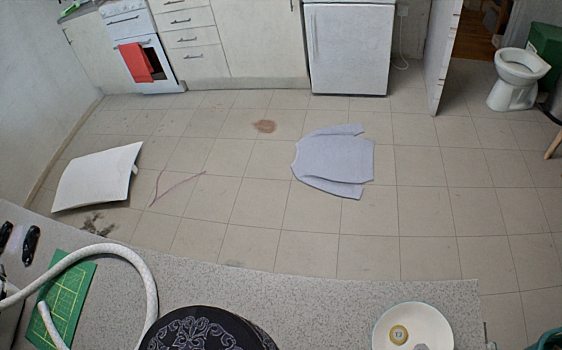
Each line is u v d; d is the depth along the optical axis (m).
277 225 1.380
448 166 1.603
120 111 2.064
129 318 0.292
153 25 1.651
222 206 1.453
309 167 1.610
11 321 0.218
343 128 1.814
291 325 0.306
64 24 1.587
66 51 1.711
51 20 1.475
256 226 1.376
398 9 2.056
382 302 0.324
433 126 1.828
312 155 1.671
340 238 1.330
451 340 0.269
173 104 2.076
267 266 1.236
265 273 0.351
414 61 2.374
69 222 1.329
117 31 1.657
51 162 1.639
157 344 0.225
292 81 2.082
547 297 1.047
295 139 1.775
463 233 1.317
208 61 1.898
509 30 2.118
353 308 0.320
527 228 1.303
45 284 0.295
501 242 1.266
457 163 1.616
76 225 1.320
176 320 0.251
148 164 1.657
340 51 1.756
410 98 2.027
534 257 1.191
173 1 1.545
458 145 1.711
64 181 1.340
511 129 1.800
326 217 1.408
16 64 1.212
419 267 1.217
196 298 0.323
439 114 1.907
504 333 0.974
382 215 1.408
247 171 1.612
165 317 0.255
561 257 1.169
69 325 0.262
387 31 1.626
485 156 1.645
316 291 0.335
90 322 0.276
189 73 1.982
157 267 0.347
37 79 1.443
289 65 1.900
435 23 1.841
